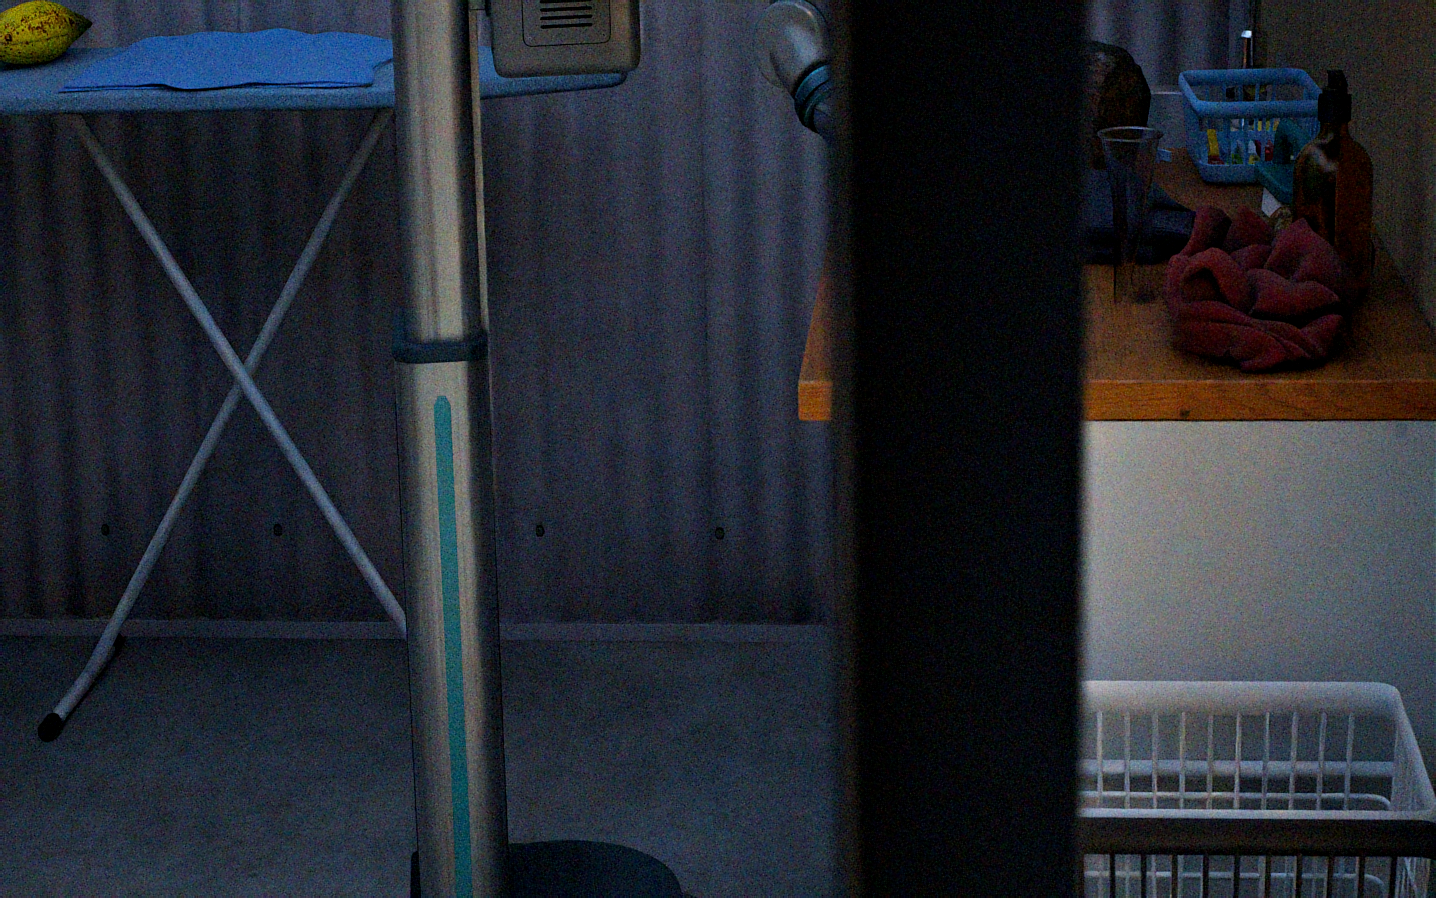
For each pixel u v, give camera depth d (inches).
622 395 185.88
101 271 186.78
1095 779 104.85
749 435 185.31
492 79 166.40
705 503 186.64
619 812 163.98
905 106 15.55
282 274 185.57
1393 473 101.10
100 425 189.90
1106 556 102.83
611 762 170.62
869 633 16.28
